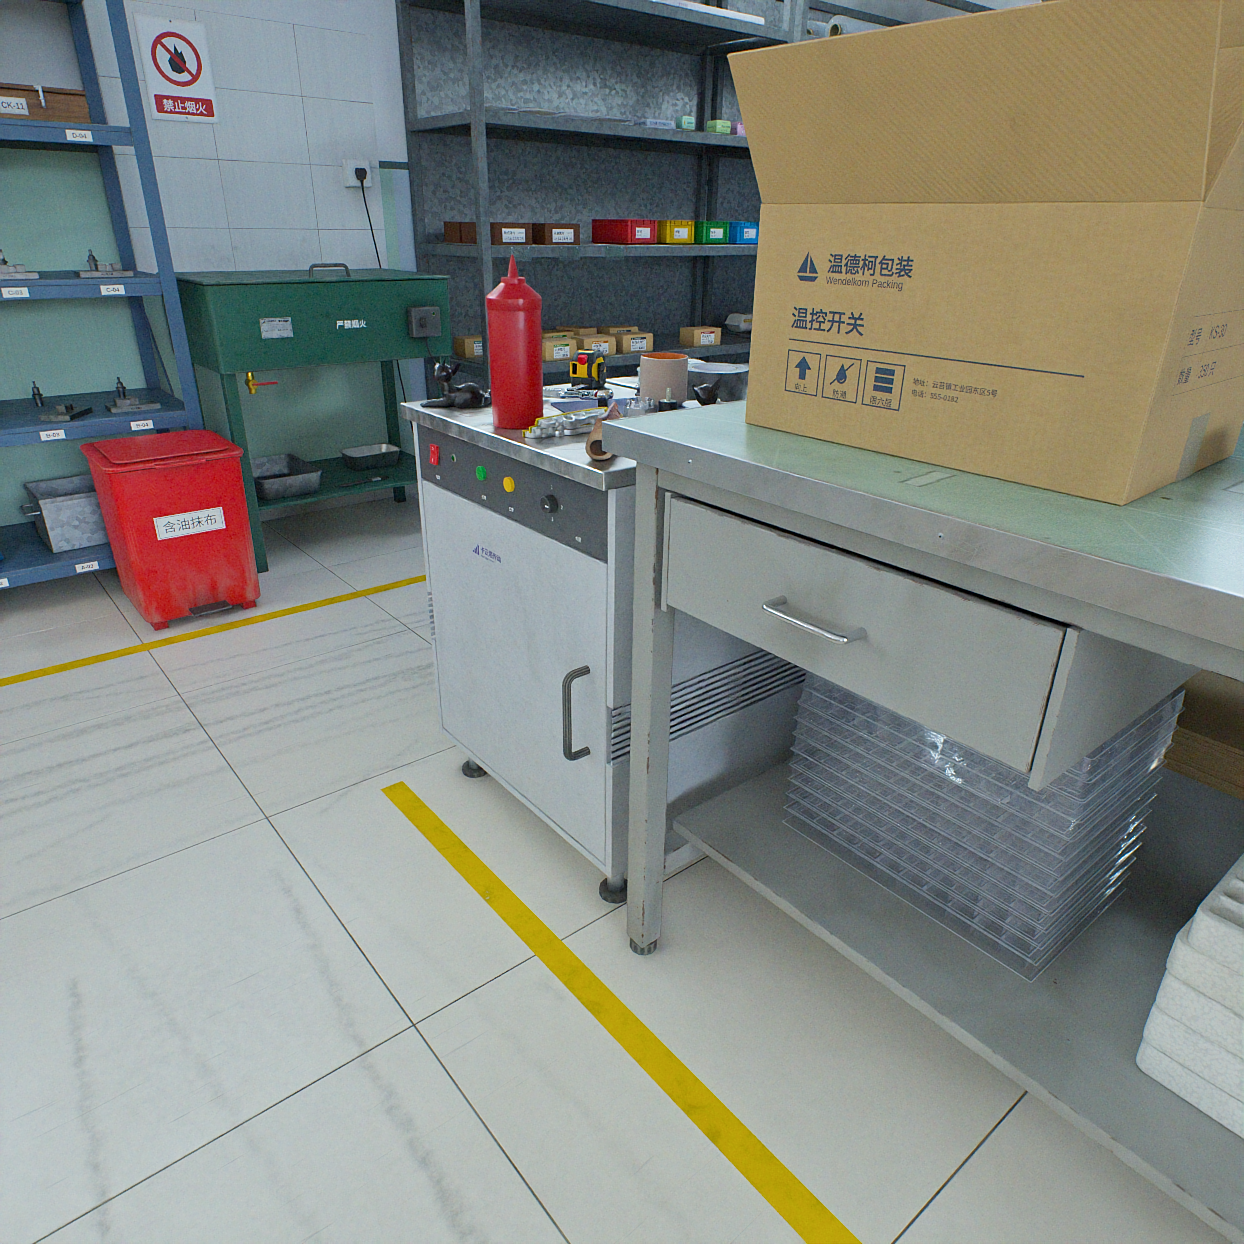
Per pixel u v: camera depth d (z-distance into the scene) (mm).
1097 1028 996
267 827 1615
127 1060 1165
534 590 1325
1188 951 872
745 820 1335
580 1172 1037
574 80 3439
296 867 1517
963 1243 971
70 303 2653
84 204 2594
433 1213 992
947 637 765
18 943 1349
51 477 2772
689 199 3990
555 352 3249
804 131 829
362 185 3020
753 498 910
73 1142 1061
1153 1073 933
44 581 2681
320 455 3304
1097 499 749
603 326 3739
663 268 4026
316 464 3185
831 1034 1220
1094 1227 989
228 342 2475
